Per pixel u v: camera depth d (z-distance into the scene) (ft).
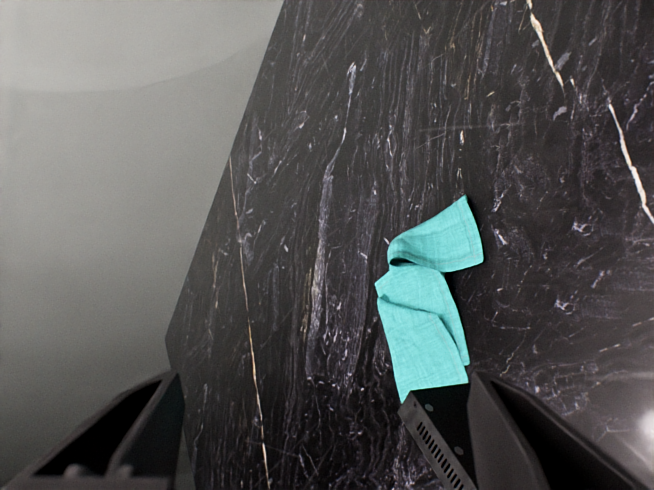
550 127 1.338
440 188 1.655
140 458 0.382
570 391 1.263
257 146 2.808
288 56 2.554
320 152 2.267
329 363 2.139
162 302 4.338
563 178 1.302
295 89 2.480
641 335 1.133
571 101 1.293
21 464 5.246
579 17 1.285
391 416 1.805
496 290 1.457
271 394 2.552
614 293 1.185
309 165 2.341
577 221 1.266
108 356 4.571
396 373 1.693
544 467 0.436
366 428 1.918
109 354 4.557
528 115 1.395
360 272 1.989
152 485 0.269
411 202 1.765
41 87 2.837
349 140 2.087
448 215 1.583
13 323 3.928
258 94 2.825
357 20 2.076
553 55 1.340
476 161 1.537
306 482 2.248
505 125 1.456
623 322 1.166
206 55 3.031
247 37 3.043
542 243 1.343
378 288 1.886
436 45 1.698
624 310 1.165
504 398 0.451
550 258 1.322
